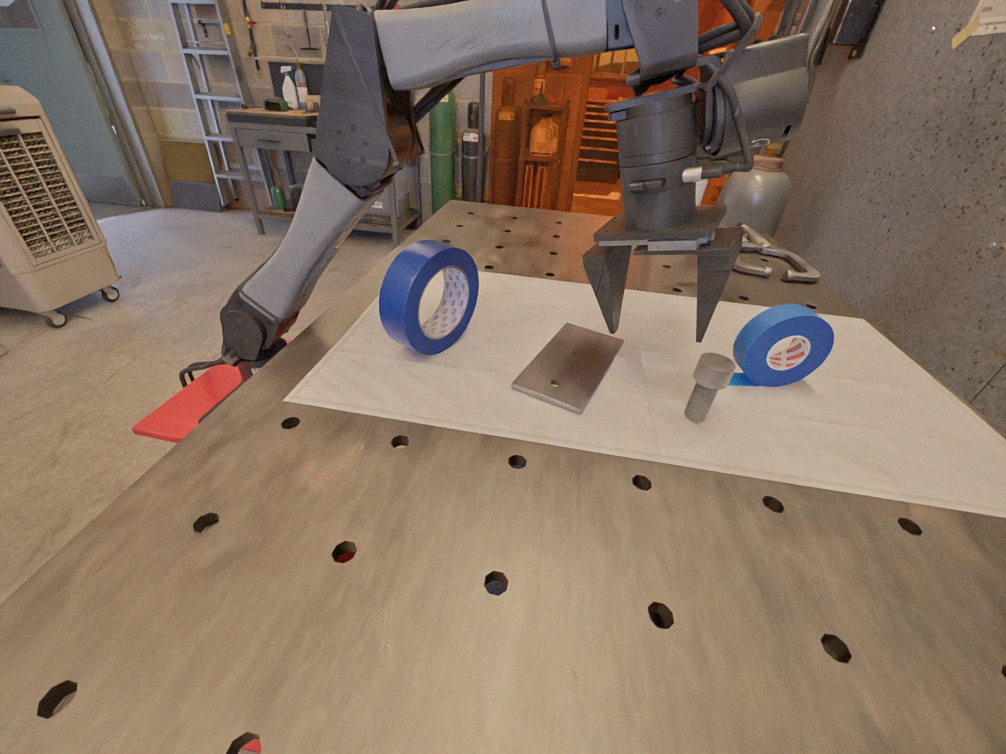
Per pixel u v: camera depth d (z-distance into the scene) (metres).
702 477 0.338
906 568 0.280
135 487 0.299
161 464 0.317
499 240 0.797
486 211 0.962
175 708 0.197
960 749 0.200
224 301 2.381
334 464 0.327
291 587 0.248
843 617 0.251
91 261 2.104
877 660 0.232
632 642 0.234
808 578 0.271
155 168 3.645
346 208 0.383
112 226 3.316
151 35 3.176
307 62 3.109
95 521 0.275
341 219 0.390
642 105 0.312
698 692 0.216
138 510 0.284
